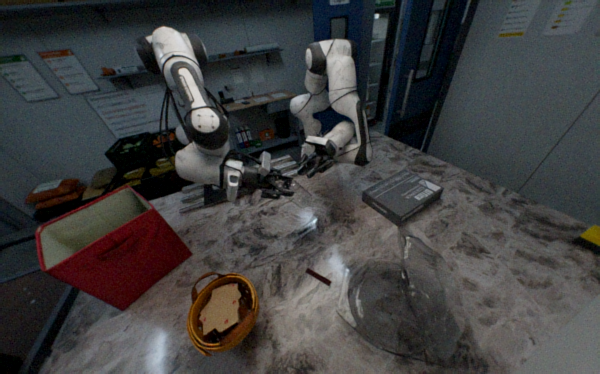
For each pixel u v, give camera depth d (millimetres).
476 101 1530
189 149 532
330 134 744
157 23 2335
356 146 770
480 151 1621
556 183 1287
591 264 592
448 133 1806
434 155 2008
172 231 693
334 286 629
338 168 1186
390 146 1330
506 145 1455
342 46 713
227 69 2876
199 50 651
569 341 389
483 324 507
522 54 1230
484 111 1505
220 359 514
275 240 805
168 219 991
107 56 2310
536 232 697
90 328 614
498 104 1417
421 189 859
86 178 2875
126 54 2366
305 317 568
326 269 678
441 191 851
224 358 514
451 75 1621
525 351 458
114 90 2492
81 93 2375
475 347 474
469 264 635
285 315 579
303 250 751
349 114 728
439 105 1790
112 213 742
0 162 2414
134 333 588
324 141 652
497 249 664
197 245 833
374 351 490
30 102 2253
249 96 3202
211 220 948
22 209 2465
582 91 1077
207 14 2473
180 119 561
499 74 1358
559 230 693
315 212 908
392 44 3221
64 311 702
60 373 530
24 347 612
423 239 728
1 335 650
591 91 1052
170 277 725
